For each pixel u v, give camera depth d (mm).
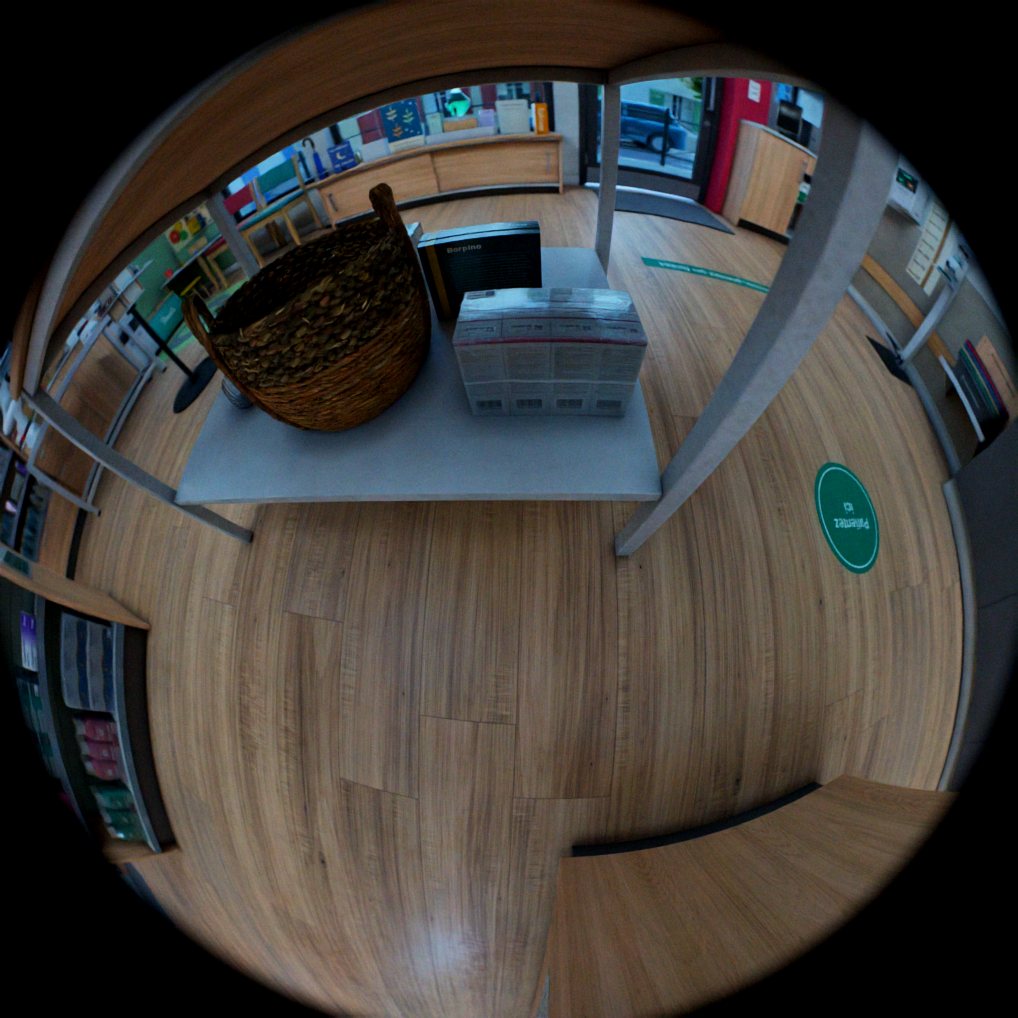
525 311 315
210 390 1015
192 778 429
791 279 104
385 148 1143
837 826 146
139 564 721
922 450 615
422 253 384
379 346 327
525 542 644
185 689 547
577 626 577
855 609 493
